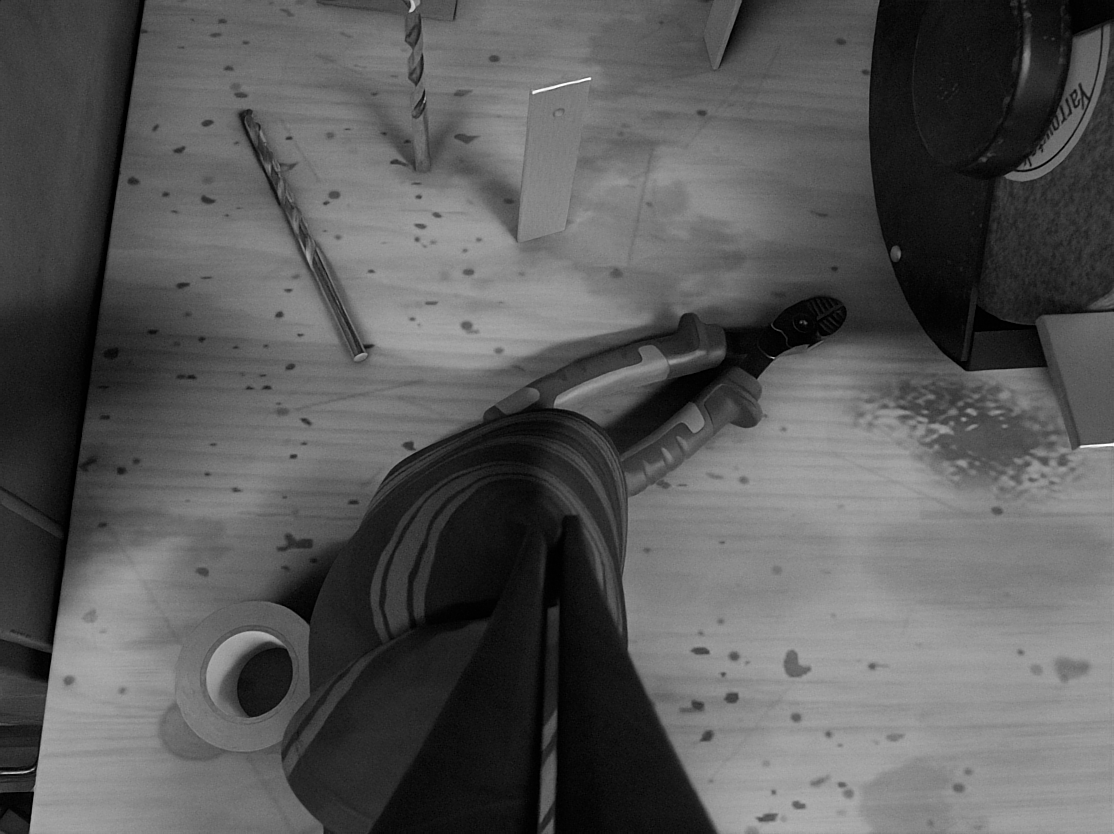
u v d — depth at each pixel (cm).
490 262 48.1
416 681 20.9
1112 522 45.8
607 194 50.0
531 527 17.4
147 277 46.4
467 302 47.2
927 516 45.2
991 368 41.0
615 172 50.5
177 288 46.3
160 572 41.6
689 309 48.1
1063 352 33.0
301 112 50.4
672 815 11.2
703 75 53.2
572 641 14.3
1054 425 47.4
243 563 42.0
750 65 53.7
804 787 40.5
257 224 47.9
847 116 53.0
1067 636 43.7
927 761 41.3
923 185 43.3
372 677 21.7
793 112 52.8
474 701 13.0
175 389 44.5
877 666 42.6
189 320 45.8
